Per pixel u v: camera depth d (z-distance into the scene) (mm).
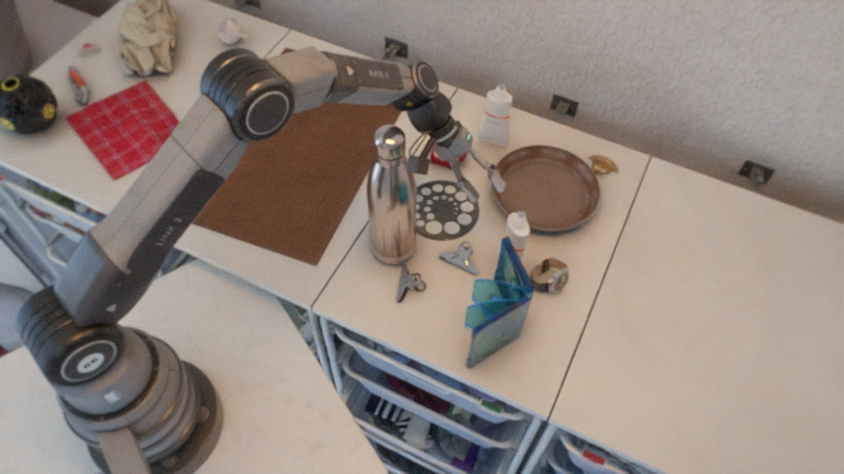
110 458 839
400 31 1533
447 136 959
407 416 1468
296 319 1403
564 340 1079
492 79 1515
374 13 1527
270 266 1152
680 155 1432
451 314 1103
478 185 1262
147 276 750
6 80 1249
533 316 1103
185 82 1414
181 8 1558
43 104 1269
